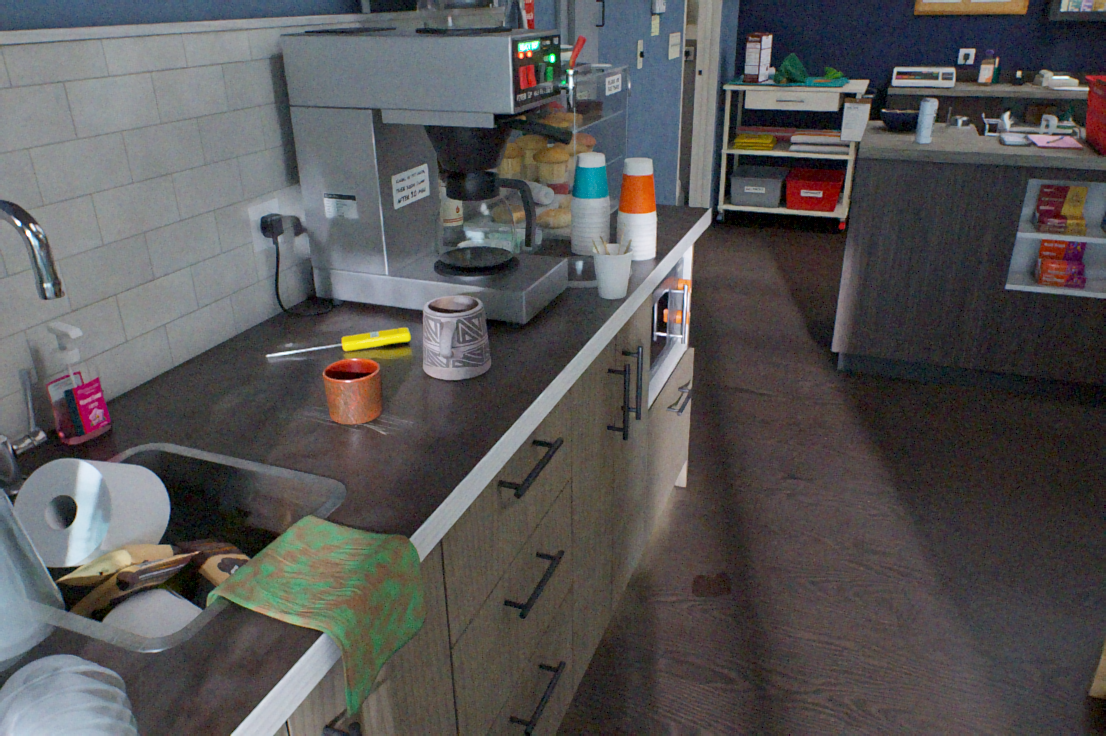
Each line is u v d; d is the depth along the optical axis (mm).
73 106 1128
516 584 1326
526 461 1292
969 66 5173
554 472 1426
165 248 1309
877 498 2590
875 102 5443
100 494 917
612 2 3157
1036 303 3042
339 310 1593
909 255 3137
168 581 1062
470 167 1456
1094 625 2065
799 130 5402
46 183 1107
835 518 2495
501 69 1305
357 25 1687
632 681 1918
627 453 1890
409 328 1503
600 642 2034
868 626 2072
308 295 1660
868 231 3157
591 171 1832
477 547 1158
